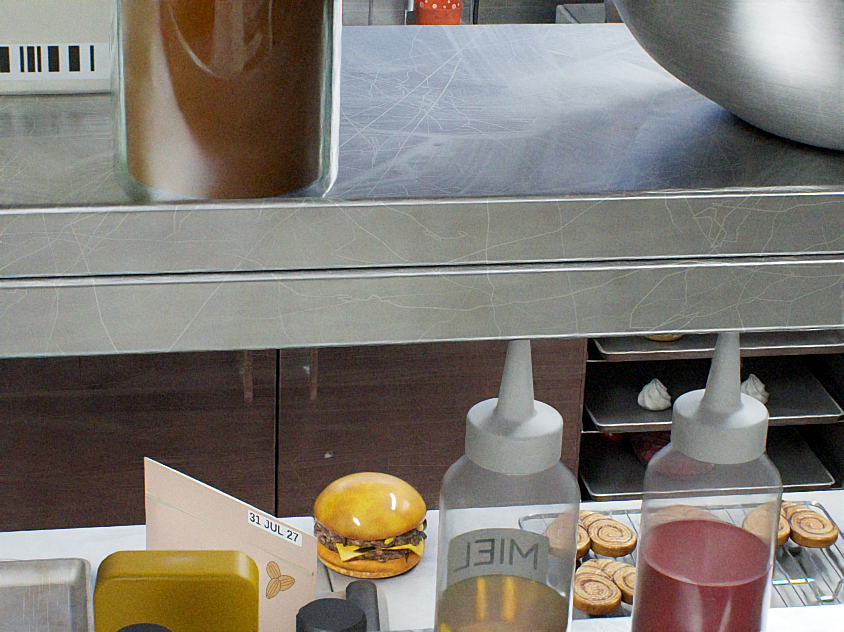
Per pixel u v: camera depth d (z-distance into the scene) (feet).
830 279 2.098
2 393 9.563
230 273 1.988
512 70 2.665
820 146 2.394
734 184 2.281
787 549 6.245
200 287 1.983
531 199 2.008
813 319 2.113
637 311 2.075
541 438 2.763
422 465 10.096
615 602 5.724
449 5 11.087
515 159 2.333
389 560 5.990
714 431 2.807
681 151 2.382
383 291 2.018
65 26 2.466
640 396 10.547
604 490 10.529
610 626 3.276
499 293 2.041
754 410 2.852
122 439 9.762
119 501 9.889
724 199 2.042
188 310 1.991
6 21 2.451
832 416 10.404
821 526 6.164
